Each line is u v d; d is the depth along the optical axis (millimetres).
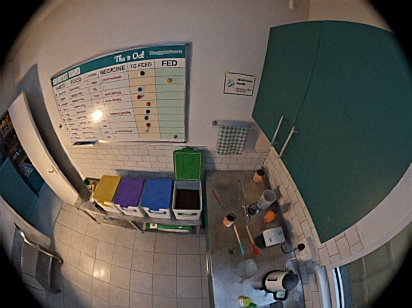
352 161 220
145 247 1387
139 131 977
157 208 994
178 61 673
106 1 274
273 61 578
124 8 367
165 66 685
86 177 1322
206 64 710
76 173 1292
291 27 352
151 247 1405
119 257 1187
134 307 709
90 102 745
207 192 1133
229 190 1166
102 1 259
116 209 1064
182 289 1041
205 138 1087
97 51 521
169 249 1427
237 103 898
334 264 345
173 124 965
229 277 622
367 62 103
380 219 165
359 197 182
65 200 1427
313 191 370
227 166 1316
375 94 116
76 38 380
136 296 843
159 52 619
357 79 161
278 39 479
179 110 895
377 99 113
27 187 944
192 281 1137
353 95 192
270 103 672
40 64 324
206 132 1049
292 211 818
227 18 507
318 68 300
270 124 687
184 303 896
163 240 1509
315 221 332
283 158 571
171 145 1112
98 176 1332
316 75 320
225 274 639
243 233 871
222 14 489
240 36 587
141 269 1147
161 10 440
